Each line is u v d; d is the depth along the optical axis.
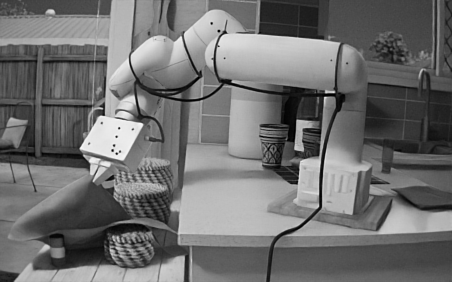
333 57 0.636
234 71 0.700
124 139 0.827
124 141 0.824
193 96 1.524
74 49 5.450
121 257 0.769
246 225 0.673
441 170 1.516
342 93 0.745
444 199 0.847
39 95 5.391
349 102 0.728
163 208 1.020
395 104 2.084
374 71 2.054
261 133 1.128
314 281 0.669
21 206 3.349
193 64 0.838
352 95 0.738
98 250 0.848
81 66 5.488
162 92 0.911
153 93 0.858
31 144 5.573
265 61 0.672
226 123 1.540
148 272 0.770
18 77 5.420
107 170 0.818
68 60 5.456
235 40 0.694
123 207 0.990
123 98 0.877
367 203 0.757
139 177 1.191
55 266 0.741
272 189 0.923
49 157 5.620
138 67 0.835
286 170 1.129
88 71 5.505
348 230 0.665
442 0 2.068
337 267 0.669
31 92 5.470
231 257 0.650
